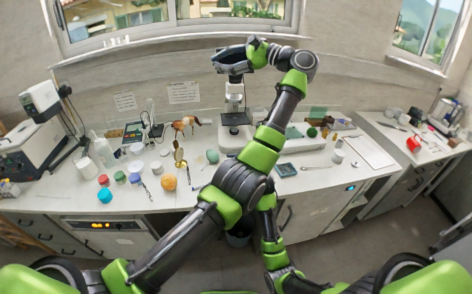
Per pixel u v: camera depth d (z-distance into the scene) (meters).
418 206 1.412
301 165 0.799
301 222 0.980
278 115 0.376
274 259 0.488
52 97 0.620
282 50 0.371
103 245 0.918
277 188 0.699
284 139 0.375
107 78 0.883
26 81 0.761
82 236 0.822
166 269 0.234
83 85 0.871
